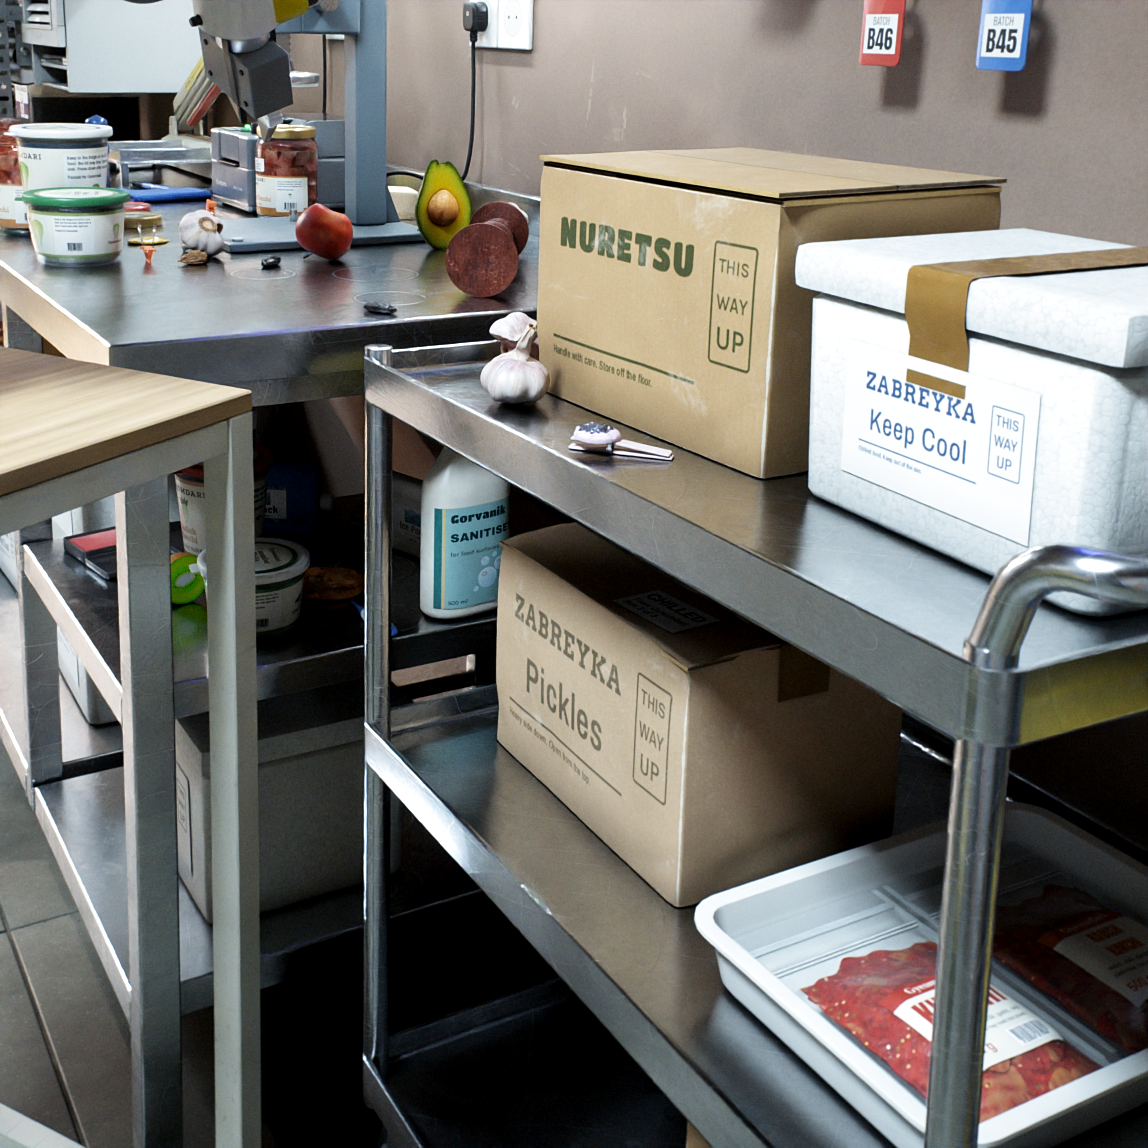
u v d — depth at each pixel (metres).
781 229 0.984
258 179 2.026
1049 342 0.781
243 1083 1.223
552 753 1.272
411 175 2.173
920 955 1.022
